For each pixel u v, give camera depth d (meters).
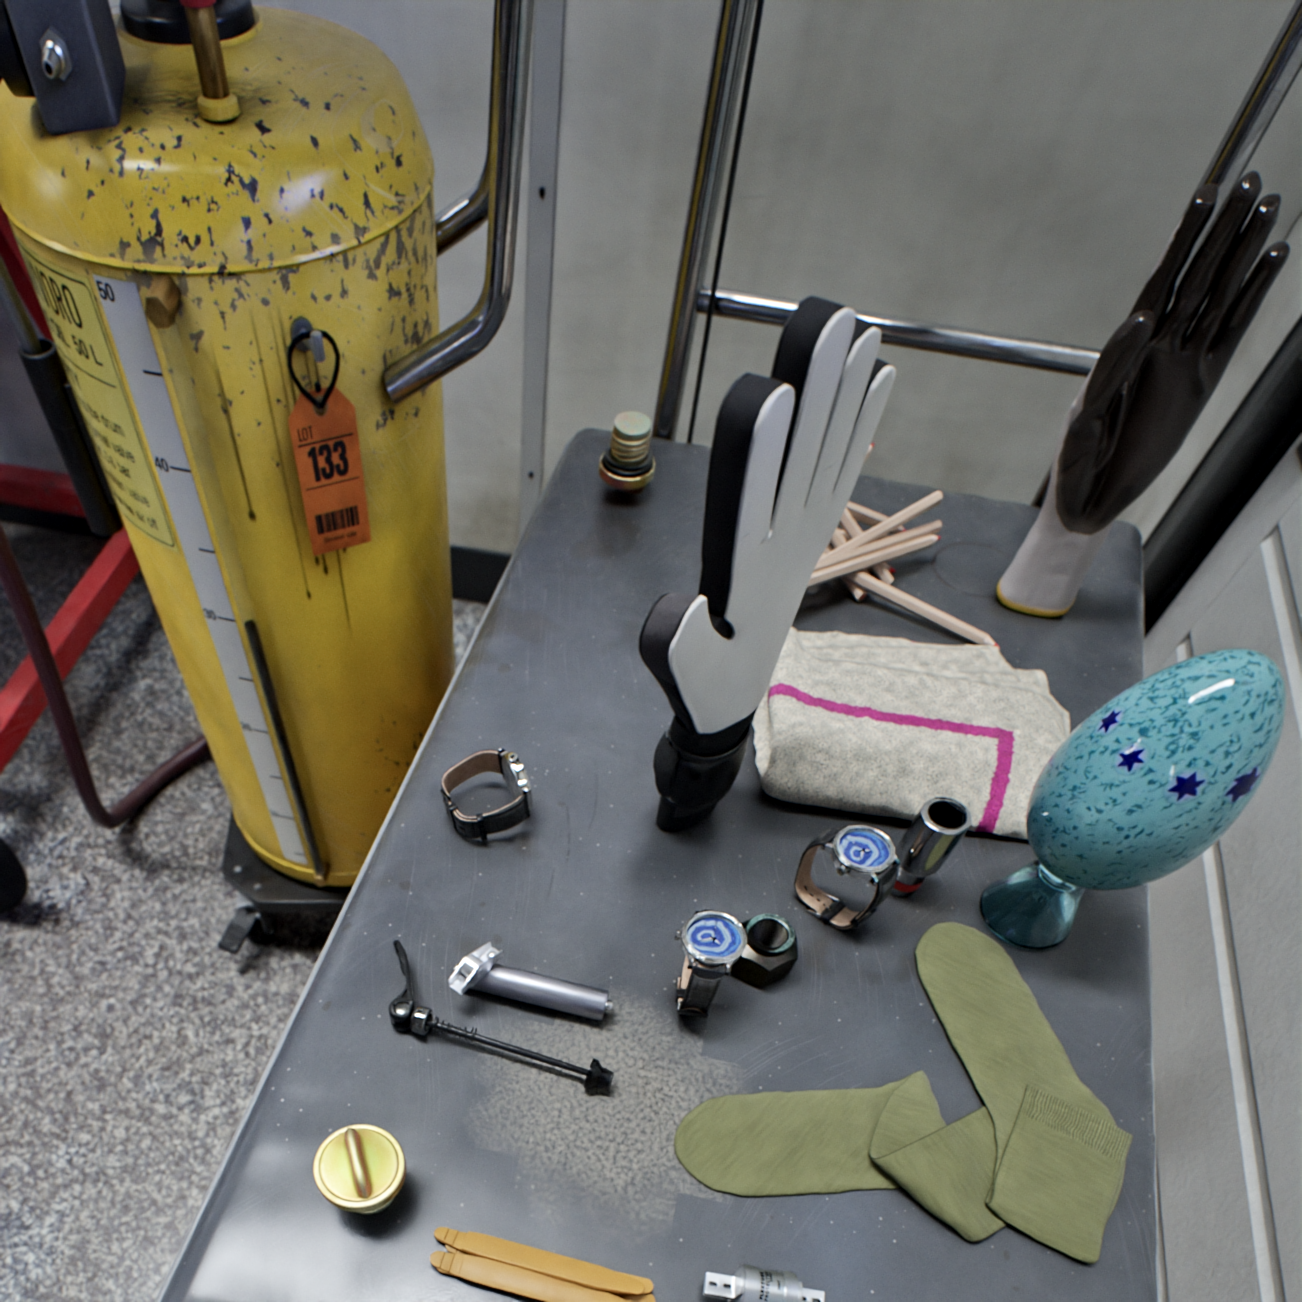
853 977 0.529
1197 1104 0.674
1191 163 0.879
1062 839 0.456
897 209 0.954
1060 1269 0.454
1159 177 0.892
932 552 0.710
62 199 0.513
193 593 0.727
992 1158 0.477
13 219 0.544
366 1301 0.438
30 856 1.228
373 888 0.551
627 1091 0.492
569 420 1.209
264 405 0.591
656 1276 0.448
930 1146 0.466
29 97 0.498
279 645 0.754
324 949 0.551
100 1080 1.079
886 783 0.562
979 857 0.572
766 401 0.335
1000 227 0.949
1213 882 0.718
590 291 1.077
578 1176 0.470
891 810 0.570
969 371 1.064
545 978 0.498
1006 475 1.152
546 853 0.566
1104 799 0.428
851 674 0.595
